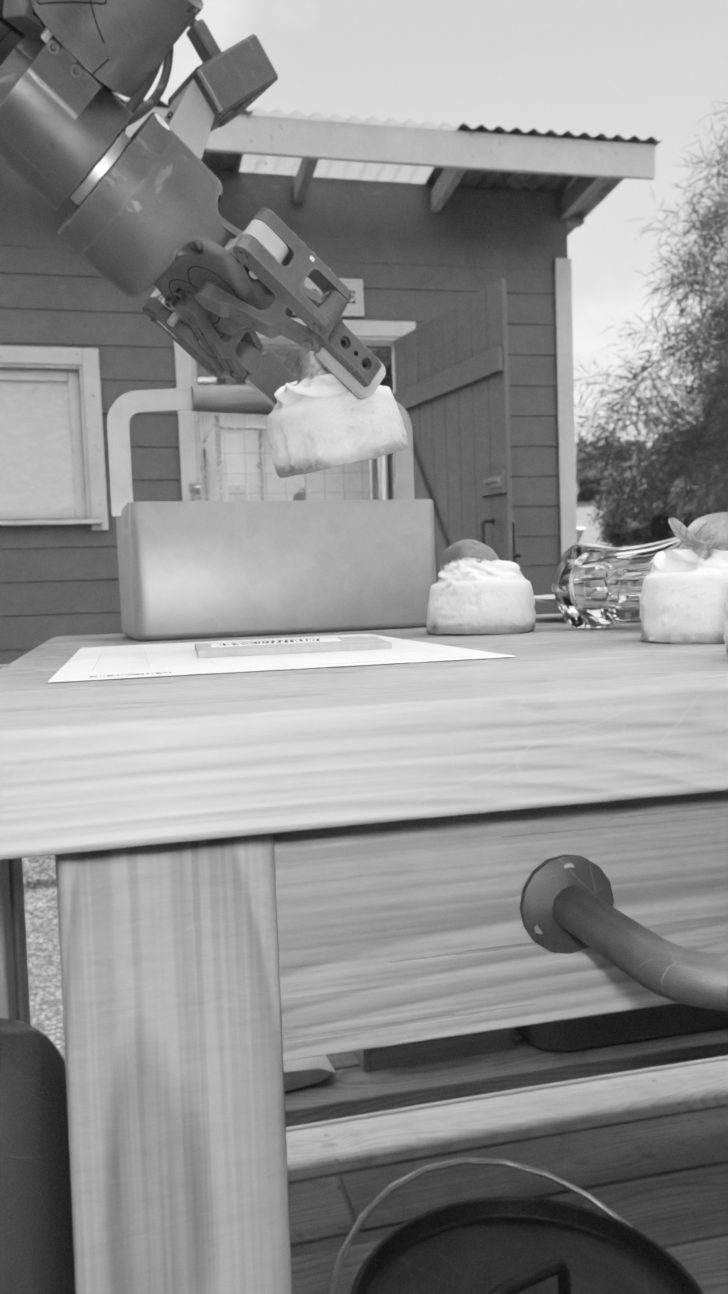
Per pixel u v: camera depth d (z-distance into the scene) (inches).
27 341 161.96
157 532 30.71
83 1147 12.54
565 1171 59.91
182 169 18.80
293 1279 38.87
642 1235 32.96
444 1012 14.24
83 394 164.26
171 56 20.72
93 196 18.31
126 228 18.67
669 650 18.65
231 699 12.85
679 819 14.99
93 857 12.38
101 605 166.81
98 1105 12.56
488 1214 35.04
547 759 12.12
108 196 18.33
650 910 14.95
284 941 13.63
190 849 12.66
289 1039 13.72
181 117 19.67
